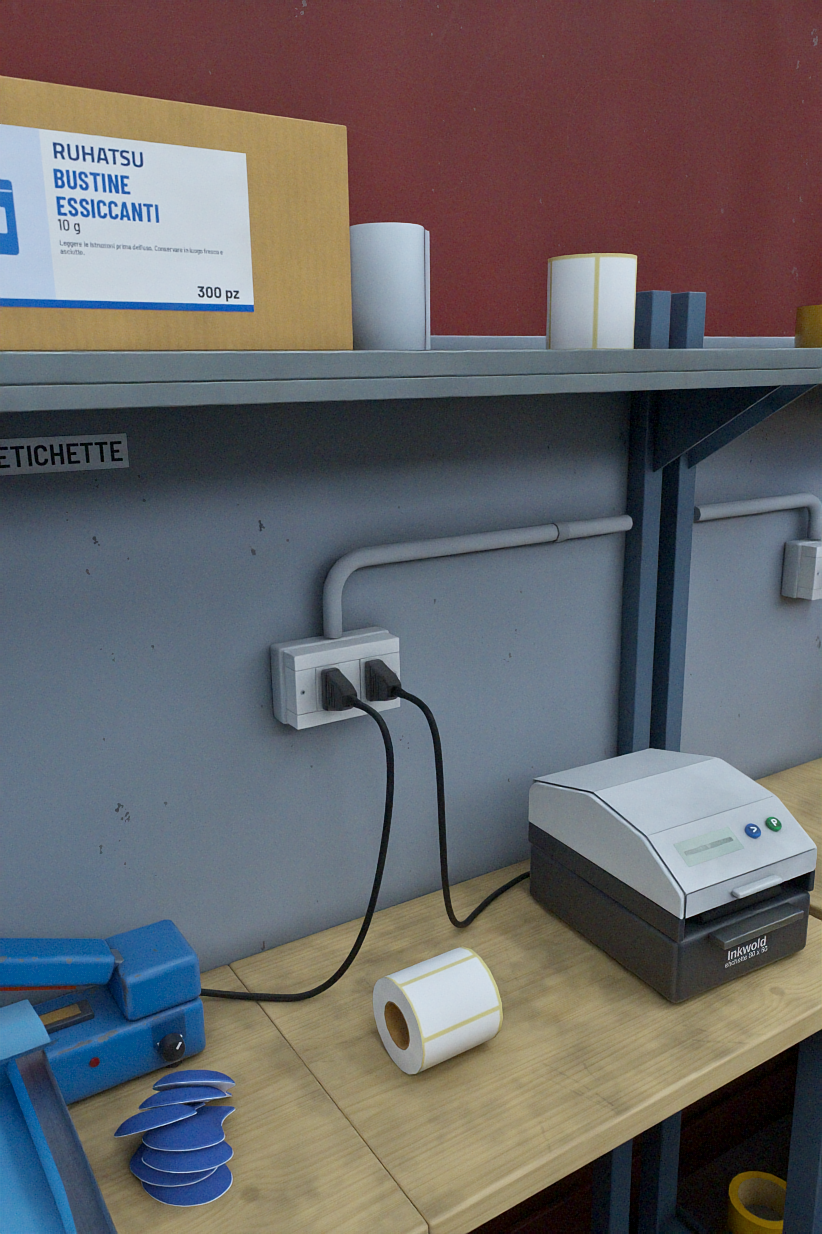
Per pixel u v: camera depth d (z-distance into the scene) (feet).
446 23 3.591
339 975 3.119
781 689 4.785
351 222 3.518
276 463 3.116
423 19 3.540
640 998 3.163
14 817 2.894
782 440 4.416
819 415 4.521
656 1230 4.865
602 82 3.986
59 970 2.689
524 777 3.976
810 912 3.714
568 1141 2.586
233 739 3.230
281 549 3.186
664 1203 4.845
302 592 3.259
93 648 2.919
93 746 2.979
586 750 4.138
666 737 4.249
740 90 4.393
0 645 2.774
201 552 3.040
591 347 2.992
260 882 3.398
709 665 4.458
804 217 4.783
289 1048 2.957
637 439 3.870
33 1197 2.172
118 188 1.966
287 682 3.177
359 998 3.185
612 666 4.121
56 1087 2.461
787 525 4.557
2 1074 2.510
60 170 1.900
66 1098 2.698
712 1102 5.947
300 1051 2.944
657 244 4.348
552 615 3.881
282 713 3.220
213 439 2.989
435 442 3.422
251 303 2.170
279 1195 2.433
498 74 3.719
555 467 3.737
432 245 3.743
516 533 3.591
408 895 3.770
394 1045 2.869
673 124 4.260
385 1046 2.921
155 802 3.126
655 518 3.942
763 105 4.523
